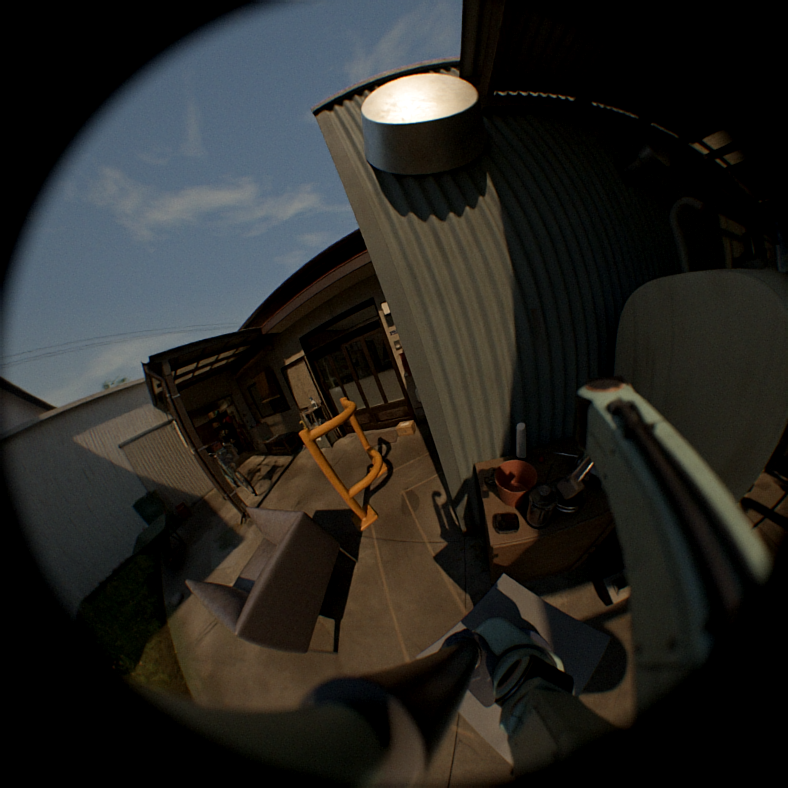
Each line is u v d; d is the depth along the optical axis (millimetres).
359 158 343
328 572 603
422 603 527
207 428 4391
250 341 2651
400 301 522
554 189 255
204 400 2722
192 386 2459
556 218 304
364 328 2487
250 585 373
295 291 2482
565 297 390
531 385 522
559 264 360
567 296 386
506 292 451
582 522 238
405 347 570
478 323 506
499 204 337
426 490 1438
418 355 569
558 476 404
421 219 424
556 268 368
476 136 192
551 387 498
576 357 442
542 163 214
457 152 247
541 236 347
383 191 392
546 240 343
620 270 278
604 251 281
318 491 1825
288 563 452
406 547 935
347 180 382
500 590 229
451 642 98
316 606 396
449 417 636
